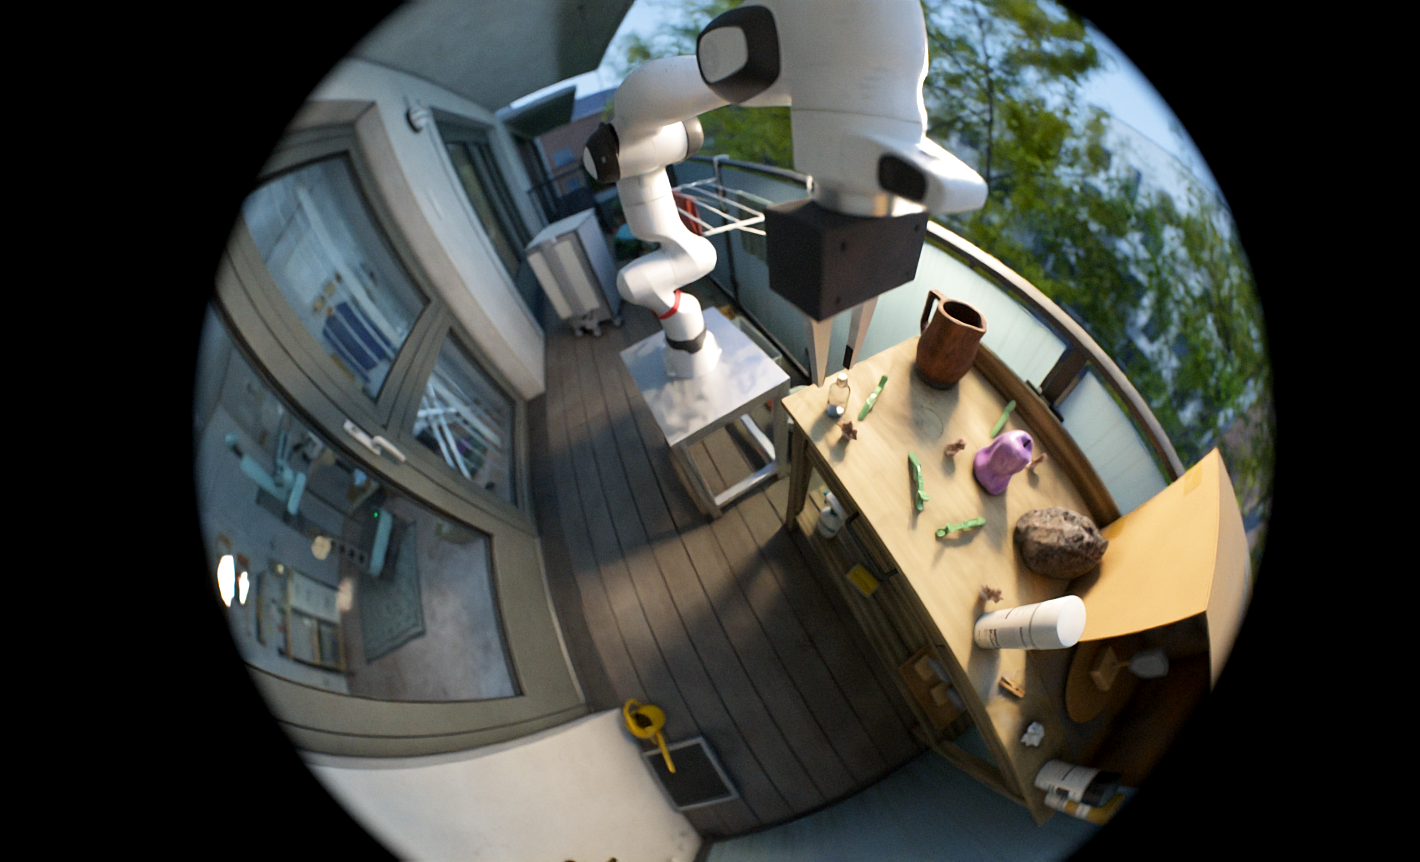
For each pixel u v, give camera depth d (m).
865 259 0.185
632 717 0.866
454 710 0.382
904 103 0.088
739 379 0.909
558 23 0.587
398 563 1.346
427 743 0.218
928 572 0.408
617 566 1.306
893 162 0.108
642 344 1.061
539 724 0.631
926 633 0.447
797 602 1.143
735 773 0.748
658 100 0.225
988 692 0.269
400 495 0.658
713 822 0.591
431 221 0.845
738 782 0.720
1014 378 0.506
